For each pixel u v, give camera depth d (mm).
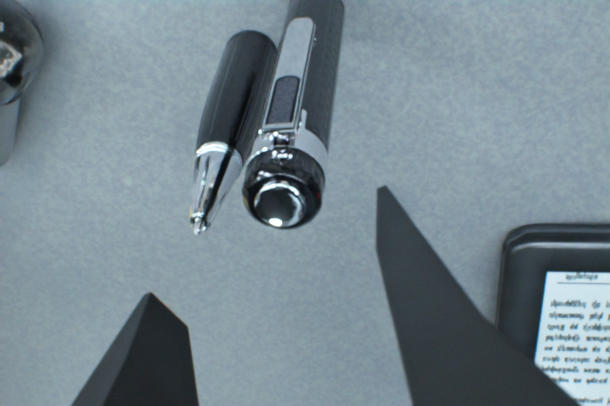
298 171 132
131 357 129
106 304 261
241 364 271
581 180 223
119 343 133
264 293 254
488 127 217
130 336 133
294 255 245
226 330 263
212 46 210
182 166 231
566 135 216
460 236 236
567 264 227
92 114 224
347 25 204
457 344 92
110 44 212
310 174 133
